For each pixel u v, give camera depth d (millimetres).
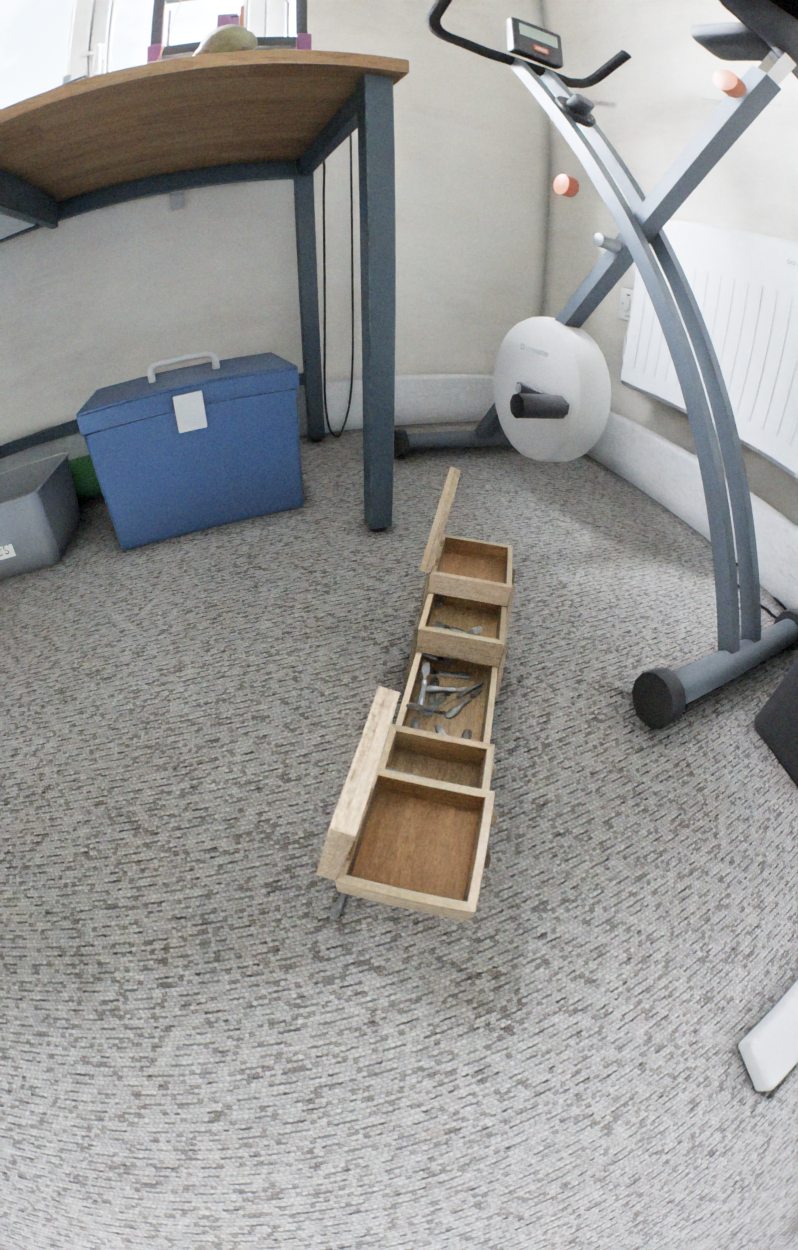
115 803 413
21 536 685
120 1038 243
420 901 262
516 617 613
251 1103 217
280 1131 200
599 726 475
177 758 457
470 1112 209
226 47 183
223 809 416
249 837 395
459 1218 131
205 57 186
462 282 981
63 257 653
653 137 409
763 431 525
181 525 781
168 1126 190
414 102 570
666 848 358
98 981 279
